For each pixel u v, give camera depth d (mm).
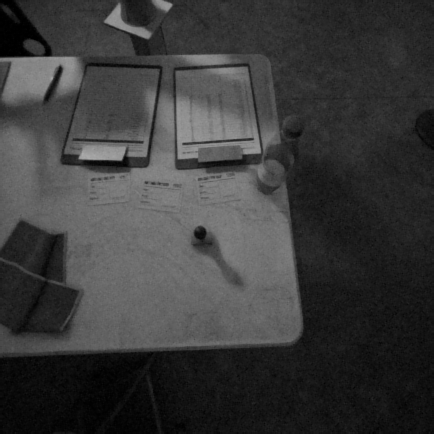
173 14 1804
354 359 1102
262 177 496
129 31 946
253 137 596
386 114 1536
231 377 1076
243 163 574
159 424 850
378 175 1399
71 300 475
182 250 511
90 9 1811
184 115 614
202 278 494
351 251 1258
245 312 474
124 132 597
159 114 620
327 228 1296
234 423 1023
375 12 1832
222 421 1024
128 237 519
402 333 1138
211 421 1024
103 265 500
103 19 1780
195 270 499
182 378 1072
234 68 666
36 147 586
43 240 496
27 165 570
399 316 1162
